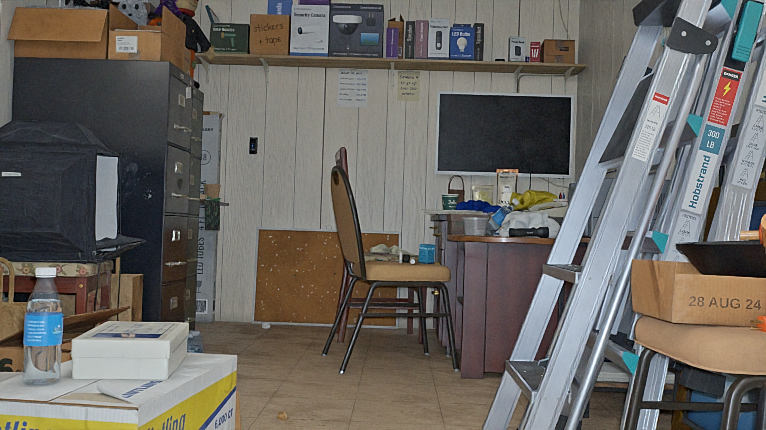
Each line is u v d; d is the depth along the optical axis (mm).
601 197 2622
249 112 4750
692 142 1875
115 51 3238
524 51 4504
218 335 4142
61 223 2441
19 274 2444
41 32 3192
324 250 4701
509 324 3175
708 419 2178
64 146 2509
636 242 1728
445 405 2679
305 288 4676
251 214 4739
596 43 4275
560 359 1708
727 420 1287
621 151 1865
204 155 4664
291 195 4735
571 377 1701
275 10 4675
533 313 2126
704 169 1854
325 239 4709
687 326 1429
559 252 2122
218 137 4666
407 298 4449
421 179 4719
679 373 2482
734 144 1871
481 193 4502
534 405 1699
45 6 3275
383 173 4726
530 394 1731
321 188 4734
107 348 1381
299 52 4515
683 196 1854
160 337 1428
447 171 4638
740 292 1389
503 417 2133
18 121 2592
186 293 3752
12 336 2044
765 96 1854
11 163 2436
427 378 3149
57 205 2434
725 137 1853
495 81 4720
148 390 1305
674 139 1739
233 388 1658
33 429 1208
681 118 1742
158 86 3205
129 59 3236
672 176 2248
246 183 4743
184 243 3519
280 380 3011
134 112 3205
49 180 2426
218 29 4528
